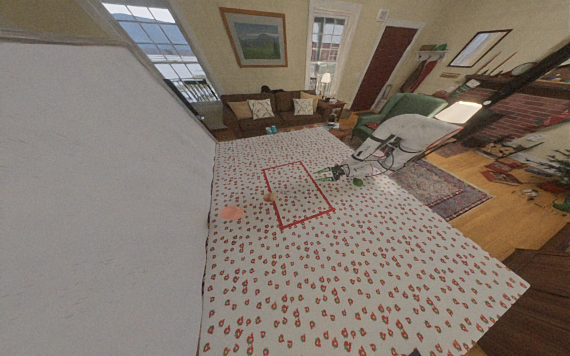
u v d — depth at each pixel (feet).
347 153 3.693
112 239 0.962
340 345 1.255
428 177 5.980
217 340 1.266
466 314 1.418
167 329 1.064
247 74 7.113
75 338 0.687
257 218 2.204
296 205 2.404
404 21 7.320
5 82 0.793
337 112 11.047
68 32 4.379
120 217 1.068
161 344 0.989
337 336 1.294
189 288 1.400
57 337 0.643
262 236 1.989
